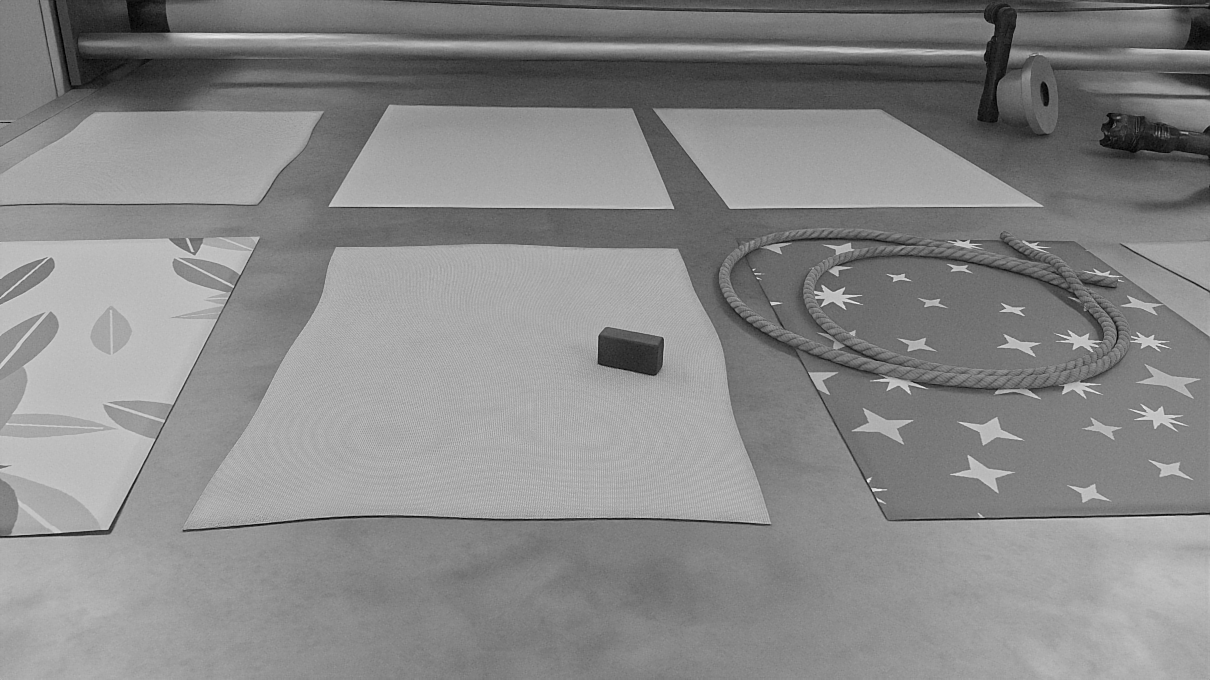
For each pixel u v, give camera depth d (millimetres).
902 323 700
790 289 751
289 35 1371
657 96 1383
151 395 576
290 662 388
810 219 908
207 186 946
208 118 1195
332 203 909
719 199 955
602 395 592
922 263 811
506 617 416
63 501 478
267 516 473
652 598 430
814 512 491
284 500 485
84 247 791
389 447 532
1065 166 1110
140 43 1348
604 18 1614
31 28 1304
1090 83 1593
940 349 663
